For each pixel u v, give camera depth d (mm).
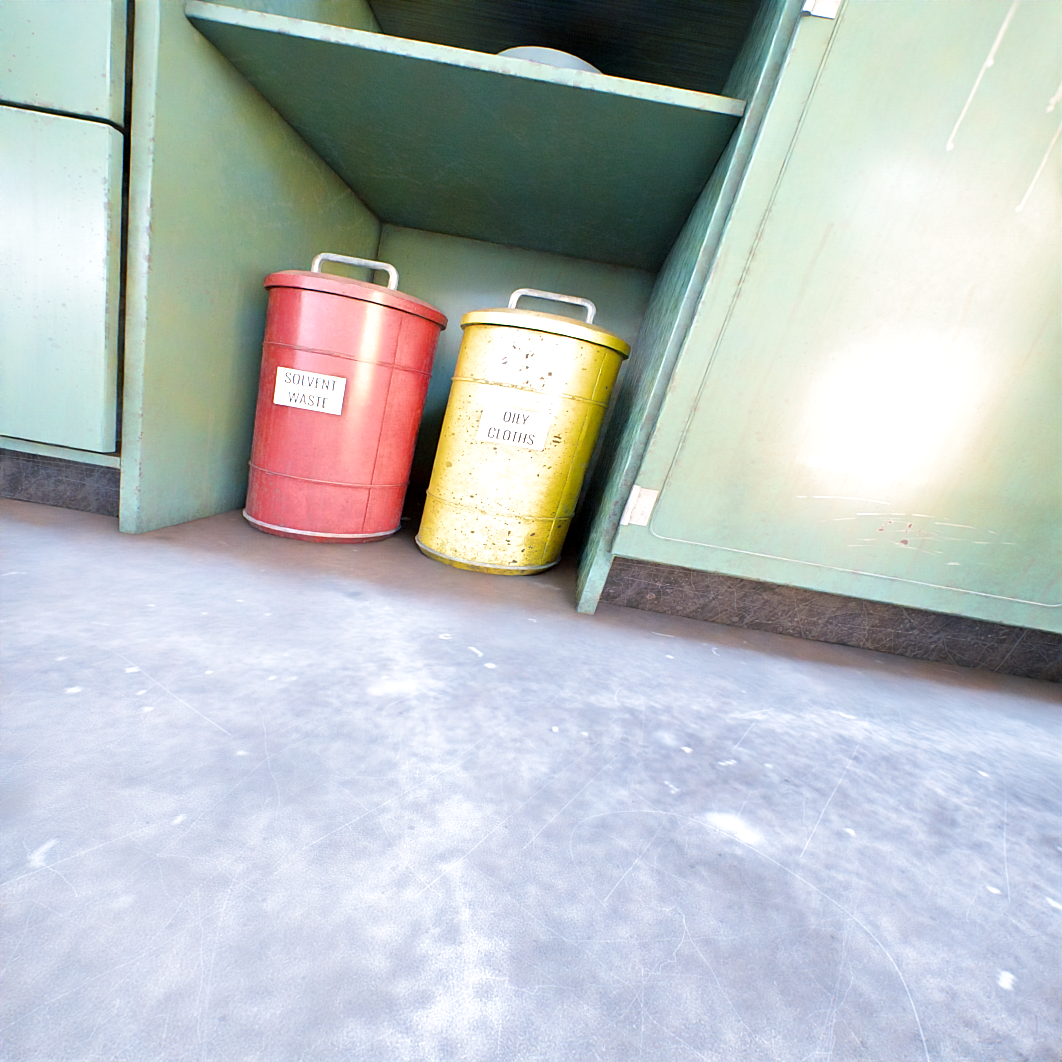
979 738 457
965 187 431
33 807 230
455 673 409
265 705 329
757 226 447
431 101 524
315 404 607
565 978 199
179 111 482
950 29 400
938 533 521
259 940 193
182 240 528
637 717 392
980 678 609
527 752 329
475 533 649
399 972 191
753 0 600
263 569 552
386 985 186
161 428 574
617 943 216
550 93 477
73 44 431
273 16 456
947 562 530
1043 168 424
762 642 600
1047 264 445
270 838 236
